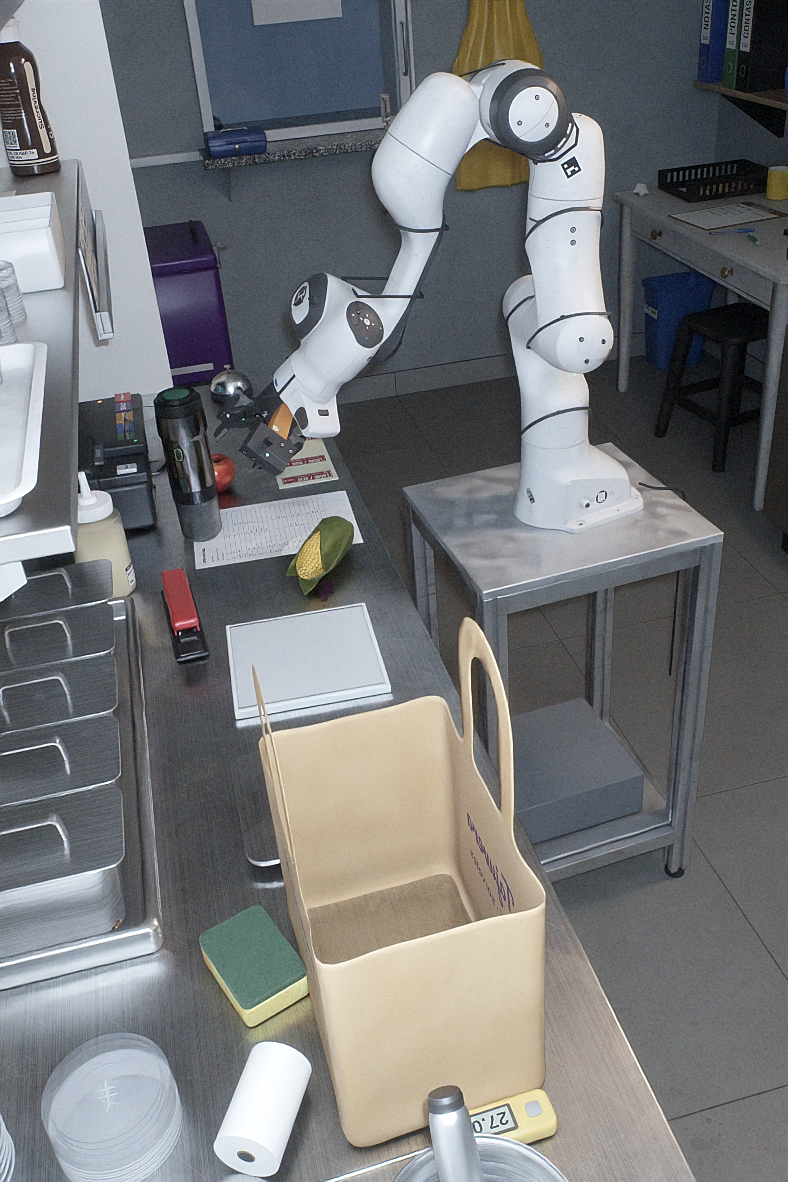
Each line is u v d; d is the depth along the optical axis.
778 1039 1.870
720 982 1.974
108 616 1.302
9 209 1.370
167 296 3.376
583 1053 0.888
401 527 3.488
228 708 1.307
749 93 3.418
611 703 2.667
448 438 4.037
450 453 3.927
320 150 3.639
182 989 0.968
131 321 2.153
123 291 2.119
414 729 0.961
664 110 4.102
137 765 1.177
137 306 2.141
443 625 3.002
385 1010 0.755
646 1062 1.850
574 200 1.541
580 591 1.725
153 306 2.149
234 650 1.388
